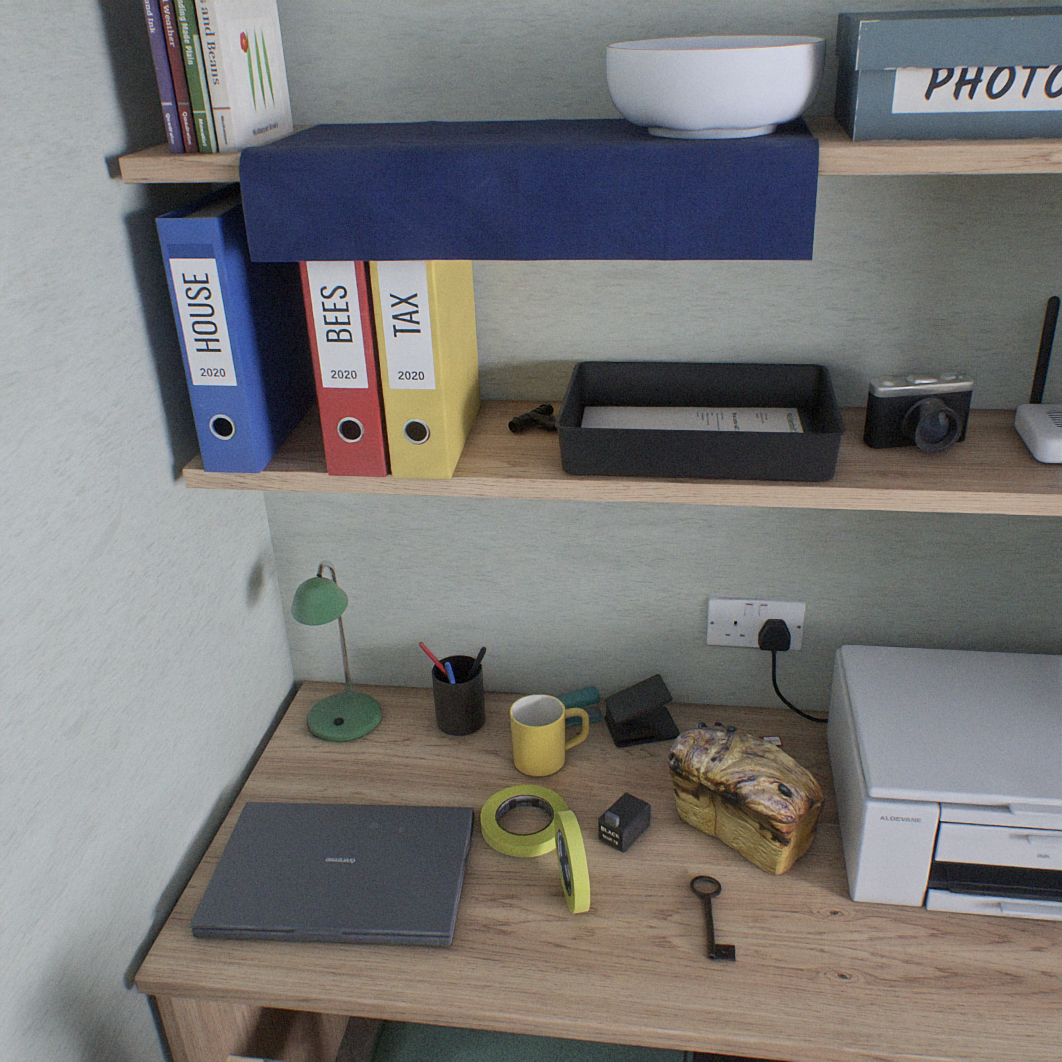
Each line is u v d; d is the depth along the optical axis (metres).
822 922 1.338
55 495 1.136
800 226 1.103
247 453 1.335
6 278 1.043
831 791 1.550
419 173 1.141
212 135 1.190
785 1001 1.238
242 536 1.612
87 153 1.172
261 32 1.247
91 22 1.171
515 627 1.732
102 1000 1.265
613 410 1.478
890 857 1.321
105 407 1.226
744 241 1.117
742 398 1.475
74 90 1.144
